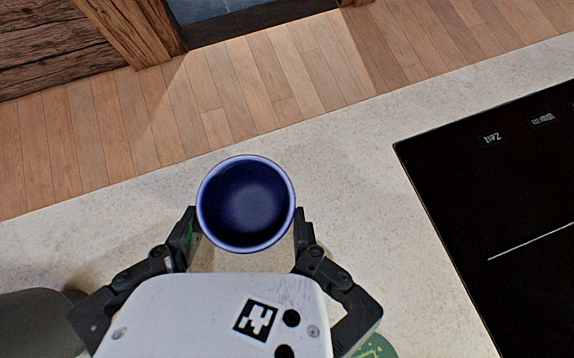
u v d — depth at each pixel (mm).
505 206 244
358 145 259
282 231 170
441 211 242
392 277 225
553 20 1466
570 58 292
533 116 269
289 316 102
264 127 1259
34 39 1048
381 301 220
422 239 235
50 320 165
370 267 228
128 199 241
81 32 1091
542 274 228
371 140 261
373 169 253
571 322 217
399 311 218
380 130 264
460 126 266
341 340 109
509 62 289
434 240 235
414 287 223
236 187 233
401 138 262
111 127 1248
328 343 97
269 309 104
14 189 1158
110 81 1318
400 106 272
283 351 90
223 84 1322
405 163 254
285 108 1289
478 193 247
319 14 1455
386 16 1458
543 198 247
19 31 1001
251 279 120
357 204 243
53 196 1152
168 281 118
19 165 1189
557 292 224
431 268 228
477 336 214
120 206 239
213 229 178
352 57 1378
